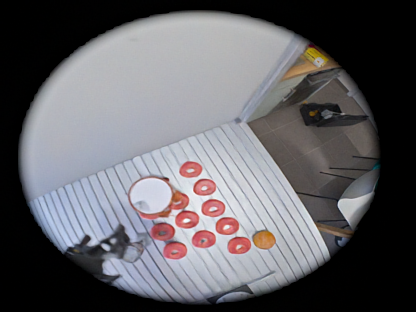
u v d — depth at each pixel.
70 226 0.579
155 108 0.369
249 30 0.228
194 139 0.698
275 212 0.631
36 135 0.261
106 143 0.435
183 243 0.587
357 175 1.608
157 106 0.365
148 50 0.205
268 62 0.353
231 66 0.321
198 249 0.583
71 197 0.611
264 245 0.547
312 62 0.837
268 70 0.393
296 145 1.665
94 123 0.321
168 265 0.567
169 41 0.203
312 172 1.595
